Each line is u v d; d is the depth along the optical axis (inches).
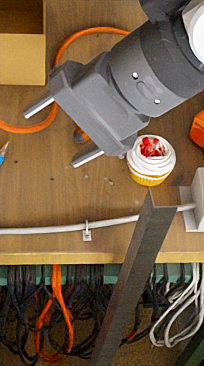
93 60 23.81
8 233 28.03
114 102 23.23
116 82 22.01
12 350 39.01
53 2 38.24
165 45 20.51
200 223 28.63
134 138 25.48
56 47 35.85
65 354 40.20
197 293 33.58
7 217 28.65
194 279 32.48
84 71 23.47
